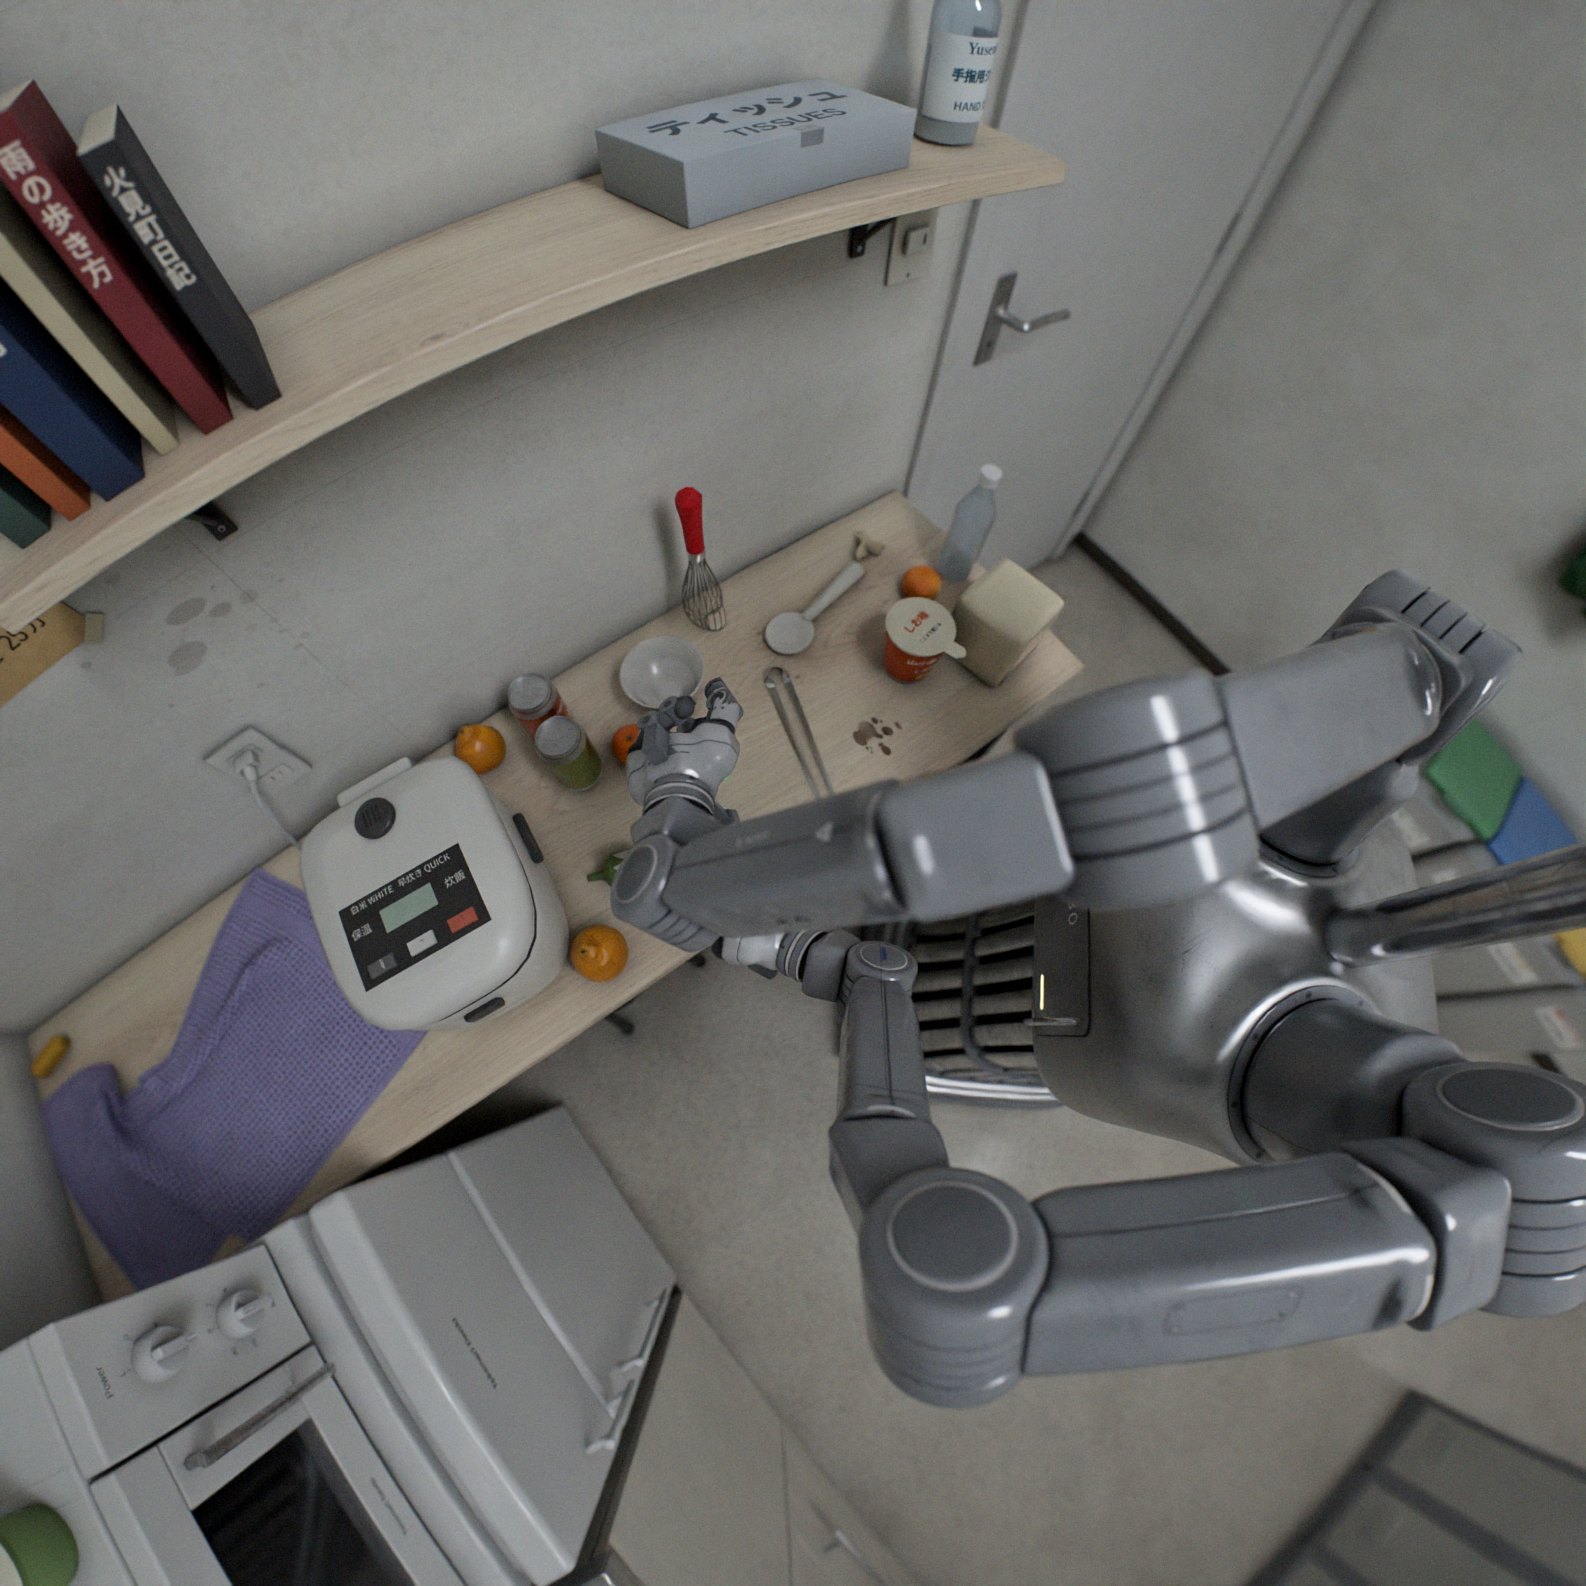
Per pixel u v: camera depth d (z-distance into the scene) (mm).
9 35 155
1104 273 882
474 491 594
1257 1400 1050
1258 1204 253
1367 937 401
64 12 163
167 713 539
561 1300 751
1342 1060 333
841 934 617
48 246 206
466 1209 716
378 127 304
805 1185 1274
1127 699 229
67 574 264
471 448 553
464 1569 398
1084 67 528
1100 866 244
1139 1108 455
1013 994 805
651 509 772
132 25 186
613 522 750
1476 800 1034
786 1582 611
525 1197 872
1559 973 968
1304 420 1159
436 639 718
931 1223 278
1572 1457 873
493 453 572
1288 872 443
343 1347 475
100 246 192
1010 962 833
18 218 182
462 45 290
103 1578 210
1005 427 1121
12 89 162
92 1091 649
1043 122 574
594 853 817
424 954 570
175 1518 253
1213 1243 240
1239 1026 412
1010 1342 237
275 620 553
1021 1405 1082
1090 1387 1090
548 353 522
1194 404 1359
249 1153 654
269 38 230
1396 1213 220
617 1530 483
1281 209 932
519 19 293
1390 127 697
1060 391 1125
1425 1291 201
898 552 1015
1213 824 225
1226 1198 261
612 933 729
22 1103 627
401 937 576
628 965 764
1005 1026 814
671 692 895
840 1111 399
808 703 904
